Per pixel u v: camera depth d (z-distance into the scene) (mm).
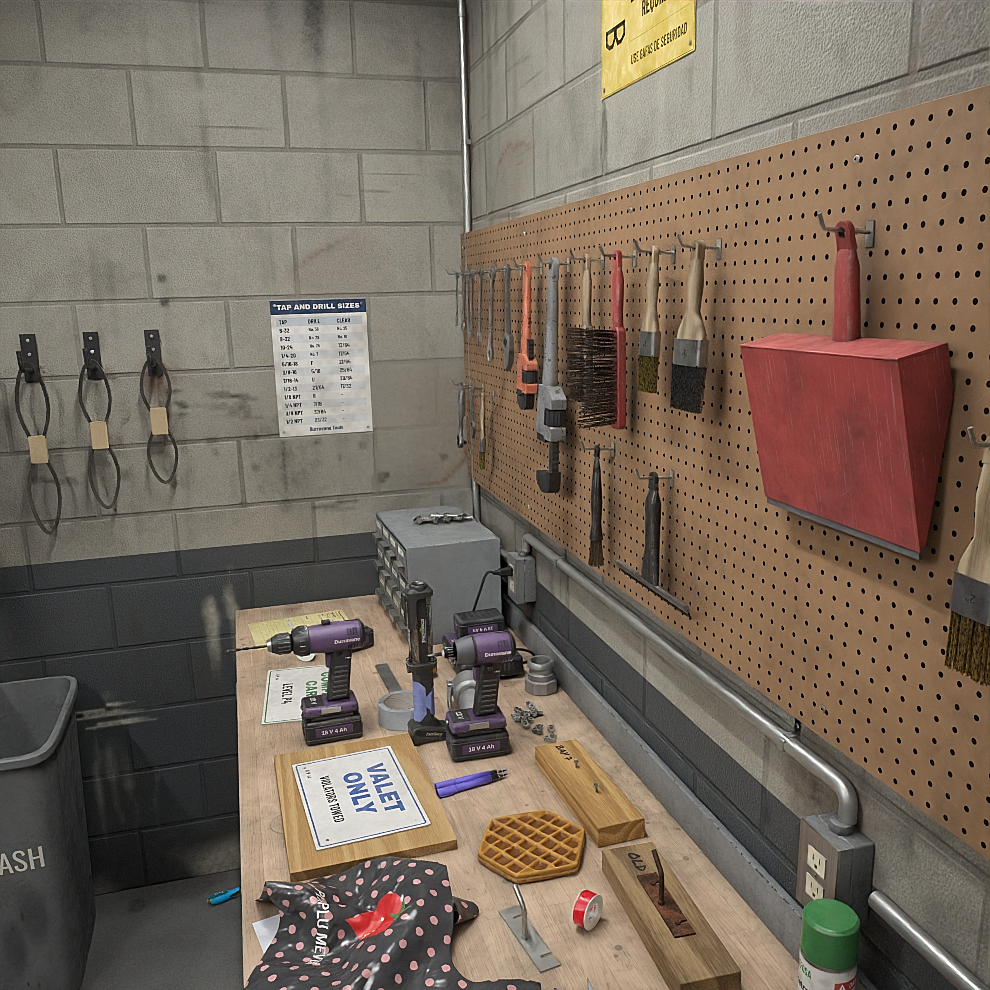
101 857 2767
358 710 1936
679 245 1377
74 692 2492
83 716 2662
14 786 2148
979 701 874
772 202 1135
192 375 2552
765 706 1293
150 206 2431
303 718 1893
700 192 1303
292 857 1469
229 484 2645
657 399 1495
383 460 2761
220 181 2468
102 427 2453
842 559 1061
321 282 2600
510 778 1729
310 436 2683
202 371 2558
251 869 1470
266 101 2459
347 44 2487
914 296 913
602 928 1314
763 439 1122
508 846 1494
